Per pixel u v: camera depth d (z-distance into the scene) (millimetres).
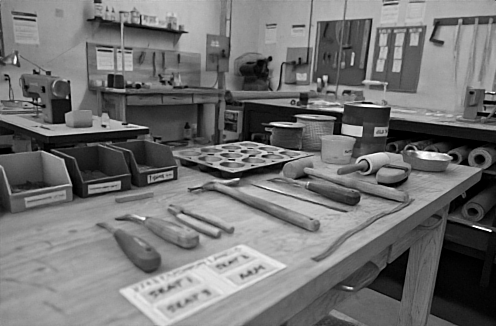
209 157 1053
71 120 2212
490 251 2138
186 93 4550
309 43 5478
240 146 1218
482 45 4093
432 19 4377
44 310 408
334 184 951
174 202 762
